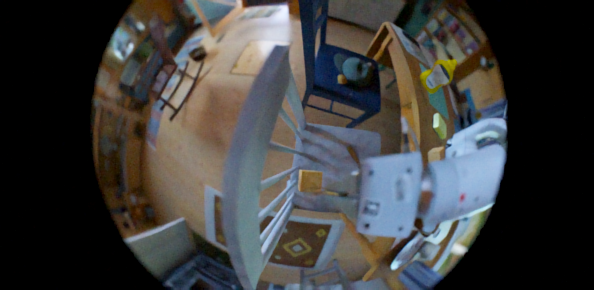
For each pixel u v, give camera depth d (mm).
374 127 1008
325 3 365
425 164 222
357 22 1259
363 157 506
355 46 1247
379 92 585
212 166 907
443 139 239
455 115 269
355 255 692
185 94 1078
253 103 106
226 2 1055
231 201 86
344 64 578
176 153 911
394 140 982
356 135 529
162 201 720
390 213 83
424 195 58
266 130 142
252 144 108
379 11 904
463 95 226
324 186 478
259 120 112
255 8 1517
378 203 97
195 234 679
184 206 768
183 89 1097
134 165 611
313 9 197
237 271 59
